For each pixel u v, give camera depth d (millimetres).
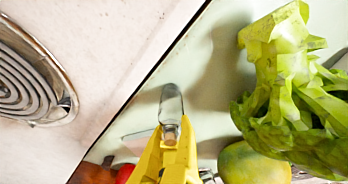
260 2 127
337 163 78
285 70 103
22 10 123
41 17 127
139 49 148
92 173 346
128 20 129
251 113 156
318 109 98
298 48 94
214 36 147
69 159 264
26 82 160
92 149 312
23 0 118
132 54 152
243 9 130
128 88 178
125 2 120
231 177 218
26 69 152
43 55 148
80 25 132
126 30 135
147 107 220
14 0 118
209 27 140
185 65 170
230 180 220
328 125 89
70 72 167
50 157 246
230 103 182
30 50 175
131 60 157
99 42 143
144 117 237
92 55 153
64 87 203
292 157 106
